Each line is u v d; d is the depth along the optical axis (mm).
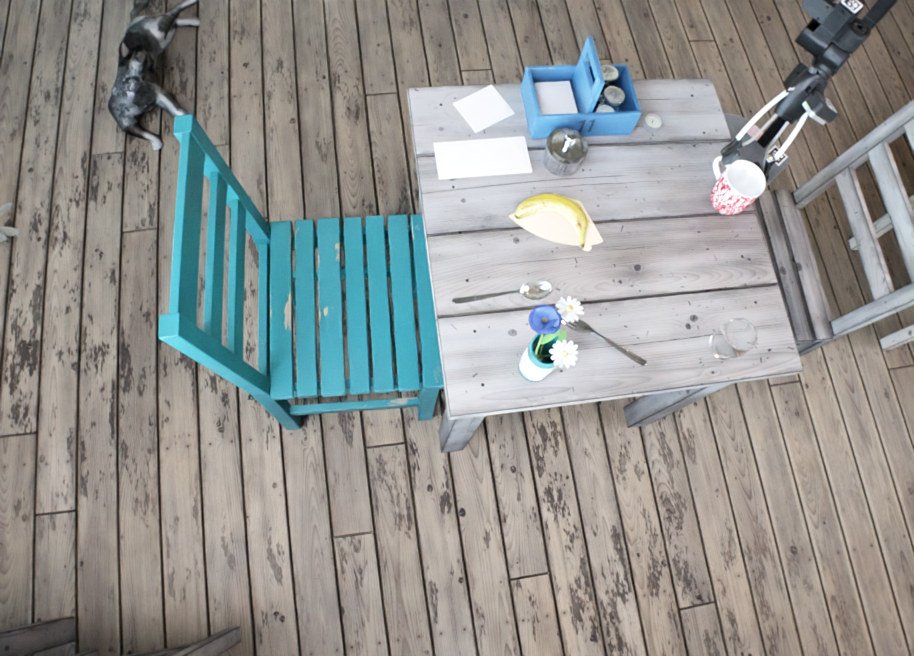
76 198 1972
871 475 1939
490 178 1263
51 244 1915
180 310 989
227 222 1998
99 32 2186
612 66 1271
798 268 1620
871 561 1851
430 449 1836
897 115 1357
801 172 2288
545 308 882
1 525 1645
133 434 1762
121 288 1894
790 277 1609
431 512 1779
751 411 1968
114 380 1805
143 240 1950
